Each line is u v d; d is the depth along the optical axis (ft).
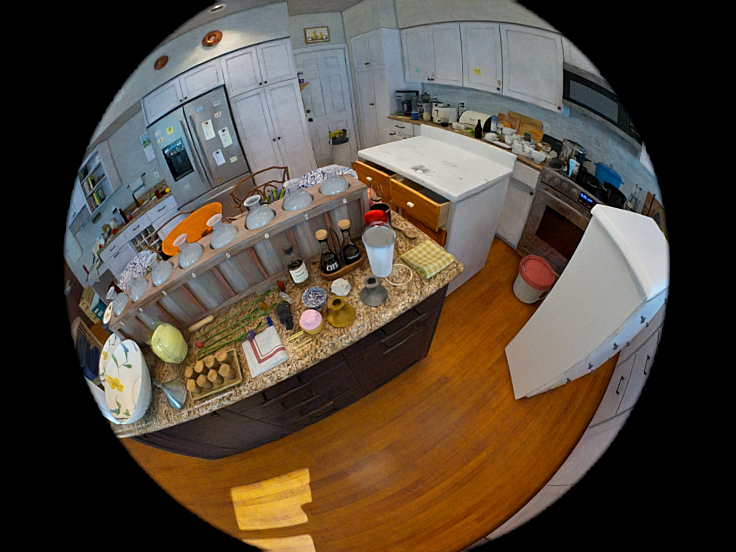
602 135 2.900
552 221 4.998
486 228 4.698
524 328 3.588
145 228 6.380
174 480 2.019
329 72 8.118
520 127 5.292
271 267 2.314
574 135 3.842
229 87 5.121
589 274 1.900
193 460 2.721
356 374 2.777
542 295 5.098
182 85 3.964
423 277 2.232
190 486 2.096
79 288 4.661
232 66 4.634
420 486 2.646
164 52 2.386
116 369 1.260
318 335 1.906
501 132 5.574
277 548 1.337
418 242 2.588
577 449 1.776
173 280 1.657
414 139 5.403
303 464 3.107
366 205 2.466
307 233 2.301
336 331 1.920
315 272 2.426
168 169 5.143
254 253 2.086
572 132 3.852
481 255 5.438
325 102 9.109
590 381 3.063
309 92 8.413
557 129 4.279
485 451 2.897
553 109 3.459
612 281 1.459
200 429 1.782
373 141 10.328
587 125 3.217
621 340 1.590
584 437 1.898
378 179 4.528
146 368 1.351
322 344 1.843
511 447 2.787
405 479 2.799
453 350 4.561
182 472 2.336
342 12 5.814
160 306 1.699
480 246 5.057
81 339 2.195
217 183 6.598
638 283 1.007
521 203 5.241
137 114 4.139
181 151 5.306
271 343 1.840
